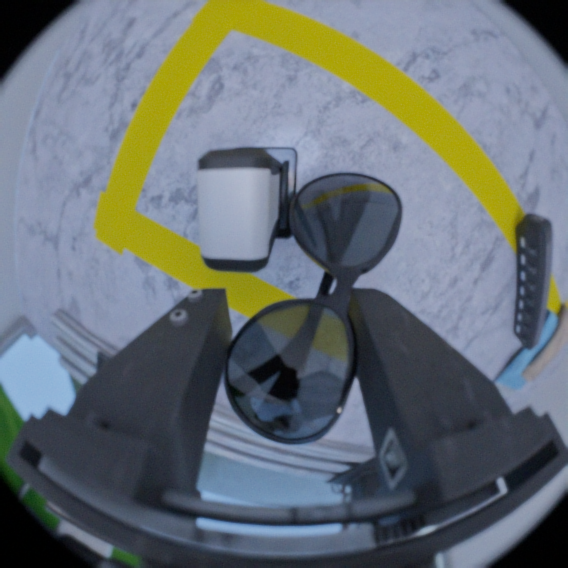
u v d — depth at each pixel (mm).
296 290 188
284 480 2109
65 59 88
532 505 118
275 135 141
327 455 273
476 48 90
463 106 119
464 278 180
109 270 185
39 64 68
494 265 173
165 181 153
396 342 68
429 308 193
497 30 70
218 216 77
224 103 131
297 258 177
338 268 93
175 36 102
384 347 67
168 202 160
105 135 134
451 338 208
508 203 148
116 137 136
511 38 67
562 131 101
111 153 141
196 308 85
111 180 150
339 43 109
